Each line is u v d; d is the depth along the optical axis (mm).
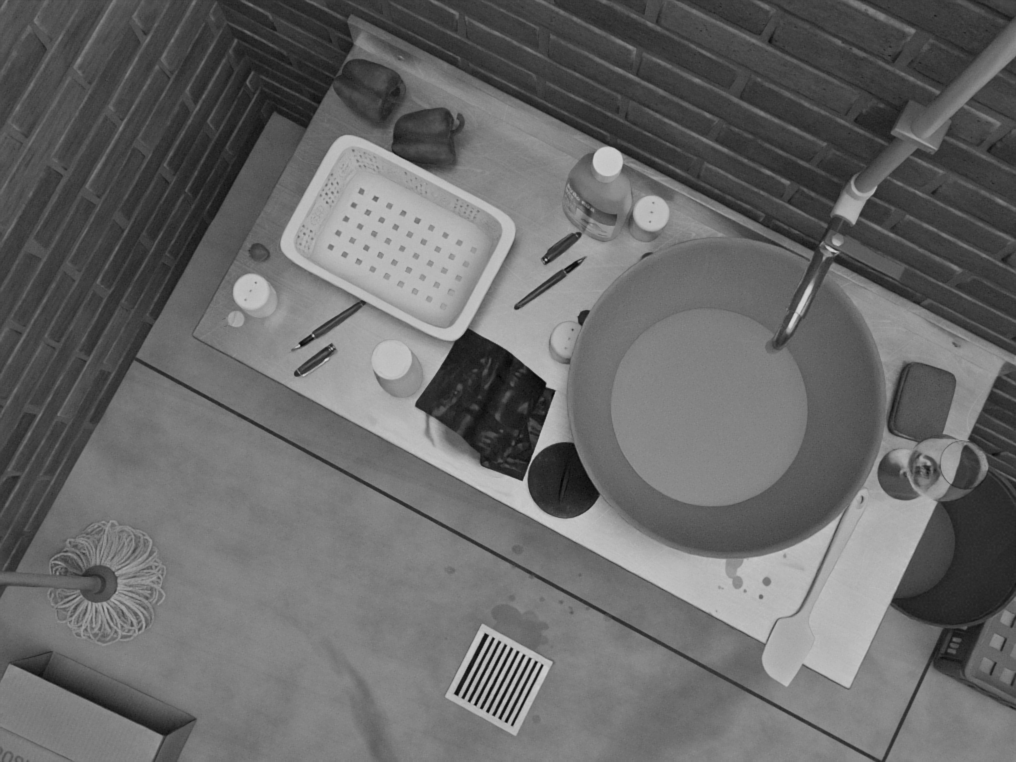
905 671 2372
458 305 1732
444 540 2406
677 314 1730
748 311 1723
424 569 2399
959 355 1717
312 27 1876
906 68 1118
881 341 1727
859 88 1197
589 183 1560
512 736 2358
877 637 2380
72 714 2144
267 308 1693
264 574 2399
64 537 2409
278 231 1750
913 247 1491
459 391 1694
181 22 1921
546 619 2386
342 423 2436
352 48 1785
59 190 1812
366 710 2365
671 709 2364
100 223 1994
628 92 1485
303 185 1758
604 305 1616
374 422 1714
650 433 1708
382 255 1745
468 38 1587
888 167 1242
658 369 1720
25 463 2182
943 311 1643
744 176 1550
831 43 1139
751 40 1213
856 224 1512
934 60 1080
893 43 1082
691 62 1326
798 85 1251
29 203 1741
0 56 1495
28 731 2141
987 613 2134
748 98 1336
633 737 2357
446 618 2387
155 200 2161
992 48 963
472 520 2411
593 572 2397
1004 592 2156
